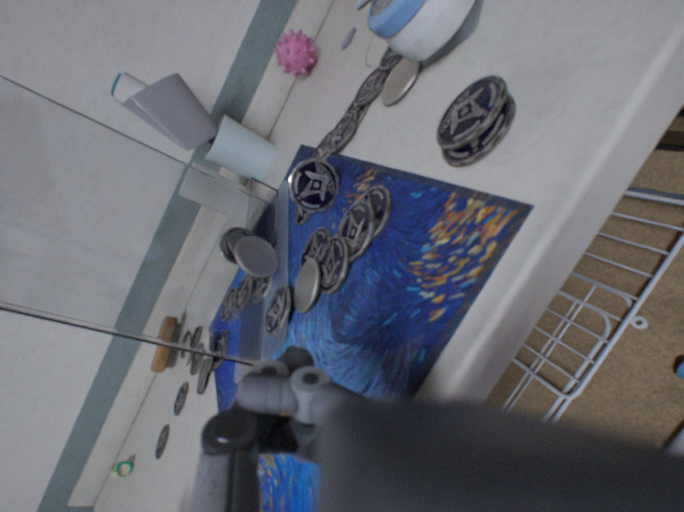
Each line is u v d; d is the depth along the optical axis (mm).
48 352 648
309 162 286
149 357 700
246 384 120
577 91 151
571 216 139
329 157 352
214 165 635
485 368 154
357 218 248
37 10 483
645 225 592
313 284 267
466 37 234
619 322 575
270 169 540
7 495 718
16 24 481
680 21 127
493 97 182
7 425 668
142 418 677
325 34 556
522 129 168
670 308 529
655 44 131
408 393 166
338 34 494
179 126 483
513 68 188
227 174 630
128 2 514
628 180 144
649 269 567
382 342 193
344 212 284
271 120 624
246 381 121
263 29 587
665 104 135
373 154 283
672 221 564
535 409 632
